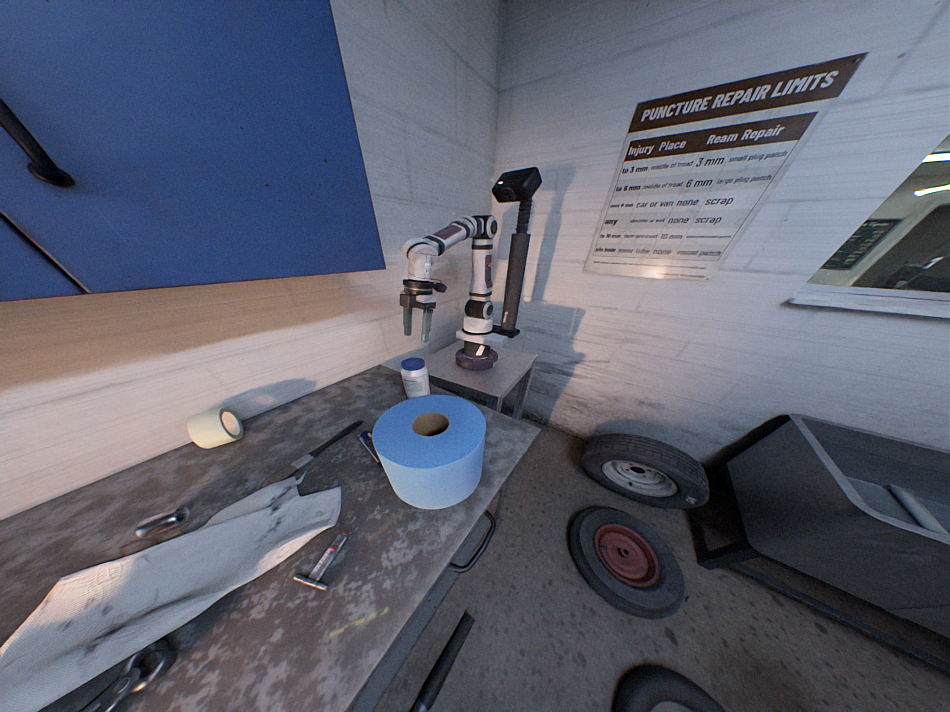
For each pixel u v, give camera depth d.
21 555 0.354
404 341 0.980
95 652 0.251
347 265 0.457
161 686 0.254
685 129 0.669
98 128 0.225
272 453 0.530
